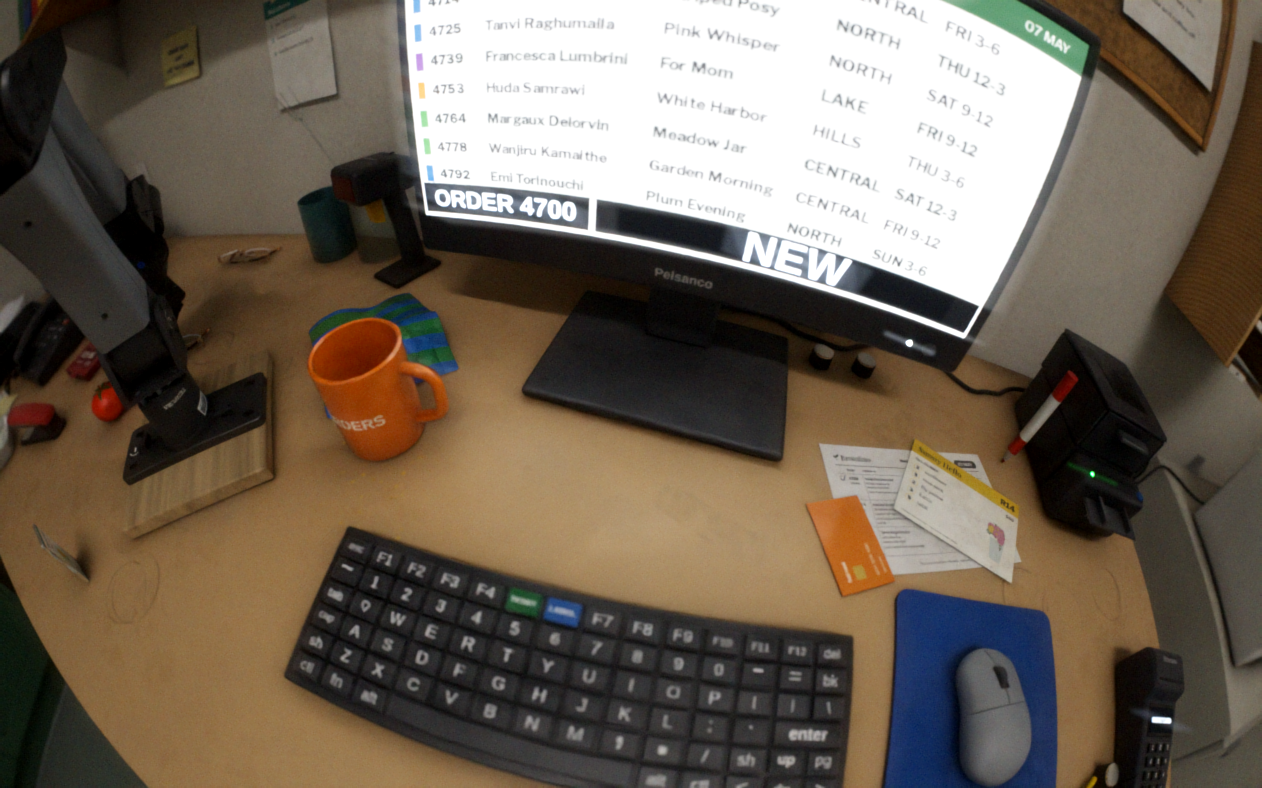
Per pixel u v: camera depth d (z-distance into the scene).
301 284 0.546
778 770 0.214
